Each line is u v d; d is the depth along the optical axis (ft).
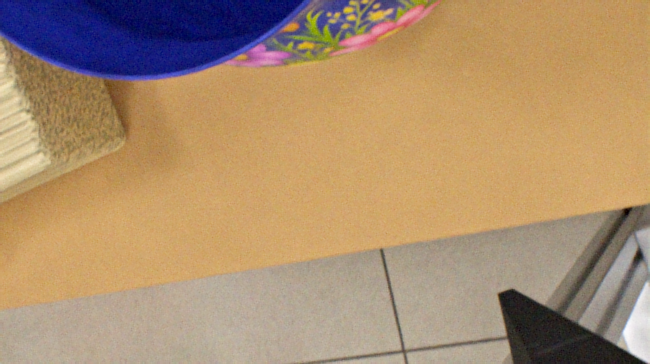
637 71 0.914
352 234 1.047
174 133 1.101
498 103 0.968
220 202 1.096
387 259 3.855
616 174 0.939
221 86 1.071
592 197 0.951
